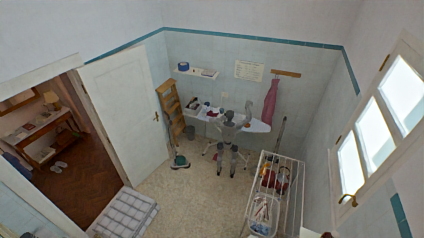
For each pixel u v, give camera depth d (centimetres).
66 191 307.3
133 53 219.7
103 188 310.8
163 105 323.1
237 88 300.4
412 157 73.8
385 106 101.6
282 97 278.5
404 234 67.3
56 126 333.7
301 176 253.4
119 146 251.9
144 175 318.3
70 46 171.9
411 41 92.2
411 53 90.1
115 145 245.8
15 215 162.2
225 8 238.3
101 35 197.7
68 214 278.4
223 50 272.5
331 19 202.1
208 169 336.8
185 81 334.4
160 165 345.2
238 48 262.0
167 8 268.7
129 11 223.2
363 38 156.9
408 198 70.5
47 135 354.1
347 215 111.0
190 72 295.8
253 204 269.9
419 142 72.1
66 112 344.8
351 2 187.7
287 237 240.5
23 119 313.0
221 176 325.3
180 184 314.8
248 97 302.0
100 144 387.8
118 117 234.8
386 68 109.6
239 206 284.4
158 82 311.9
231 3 232.2
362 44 155.9
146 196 280.0
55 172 336.3
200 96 340.9
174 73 333.7
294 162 333.9
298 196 240.8
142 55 230.9
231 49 266.9
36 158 329.9
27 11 137.9
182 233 256.9
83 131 419.2
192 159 354.5
